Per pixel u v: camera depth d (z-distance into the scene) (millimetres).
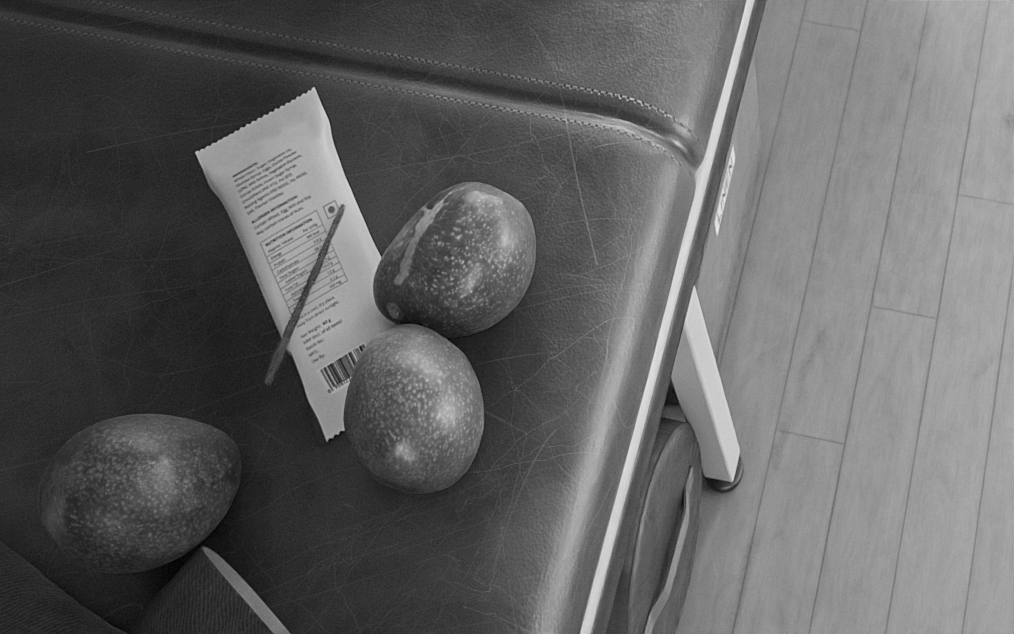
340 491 713
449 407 667
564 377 746
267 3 855
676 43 850
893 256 1372
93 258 775
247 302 762
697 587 1222
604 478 745
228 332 754
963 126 1441
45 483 637
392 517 707
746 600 1217
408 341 676
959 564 1233
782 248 1375
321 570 695
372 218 786
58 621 660
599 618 765
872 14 1505
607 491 748
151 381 741
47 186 798
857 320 1340
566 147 806
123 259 775
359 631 682
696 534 1220
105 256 776
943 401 1303
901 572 1230
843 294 1353
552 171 800
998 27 1499
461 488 714
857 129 1438
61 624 660
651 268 796
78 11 852
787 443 1283
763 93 1457
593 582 758
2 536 703
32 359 748
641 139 816
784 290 1354
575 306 763
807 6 1509
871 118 1445
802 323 1338
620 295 777
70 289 767
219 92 825
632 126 821
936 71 1472
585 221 786
